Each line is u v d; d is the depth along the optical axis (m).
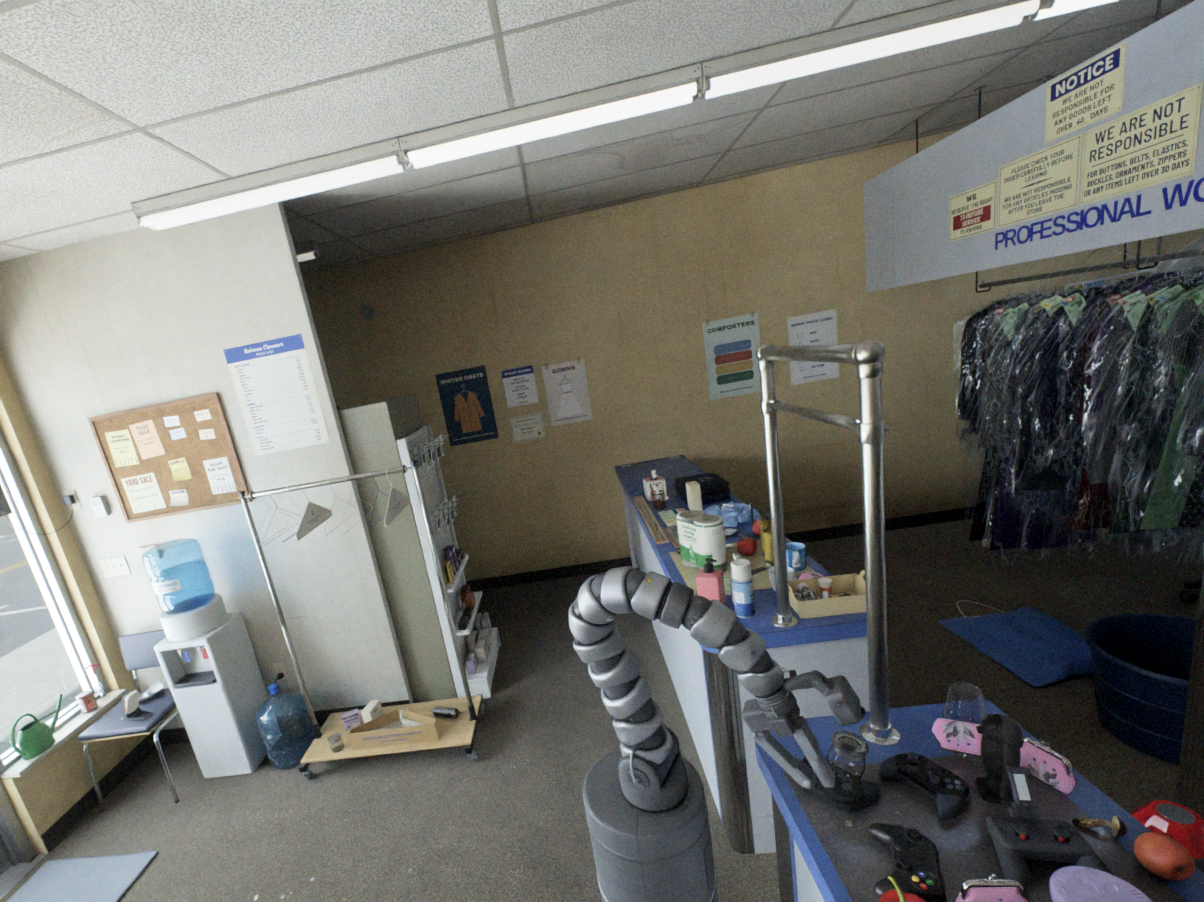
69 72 1.490
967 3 2.013
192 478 3.023
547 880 2.111
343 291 4.409
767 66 2.108
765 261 4.135
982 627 3.047
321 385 2.852
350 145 2.258
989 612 3.231
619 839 1.233
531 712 3.128
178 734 3.485
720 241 4.122
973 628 3.070
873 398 1.089
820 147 3.622
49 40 1.359
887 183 3.694
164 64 1.531
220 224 2.684
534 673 3.507
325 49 1.602
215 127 1.916
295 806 2.753
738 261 4.148
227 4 1.352
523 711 3.150
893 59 2.445
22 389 2.974
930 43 2.119
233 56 1.553
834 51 2.079
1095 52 2.846
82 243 2.754
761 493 4.584
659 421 4.493
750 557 2.372
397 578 3.177
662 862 1.217
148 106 1.716
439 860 2.289
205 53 1.517
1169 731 2.052
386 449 2.985
